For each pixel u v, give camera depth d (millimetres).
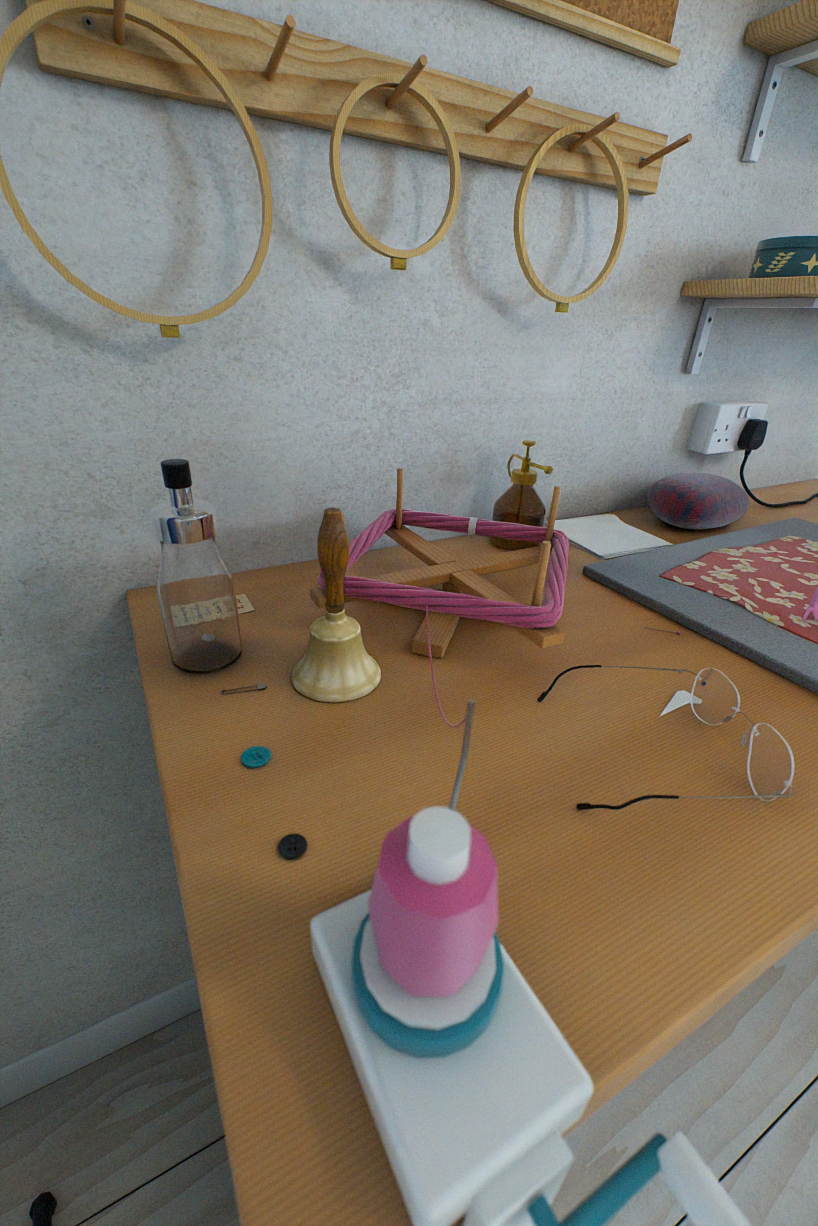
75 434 542
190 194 501
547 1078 212
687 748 428
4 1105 914
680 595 647
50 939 812
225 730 425
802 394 1104
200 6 436
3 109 424
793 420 1130
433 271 639
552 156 625
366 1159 212
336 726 435
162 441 582
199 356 563
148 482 594
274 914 296
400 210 592
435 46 540
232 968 271
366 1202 201
